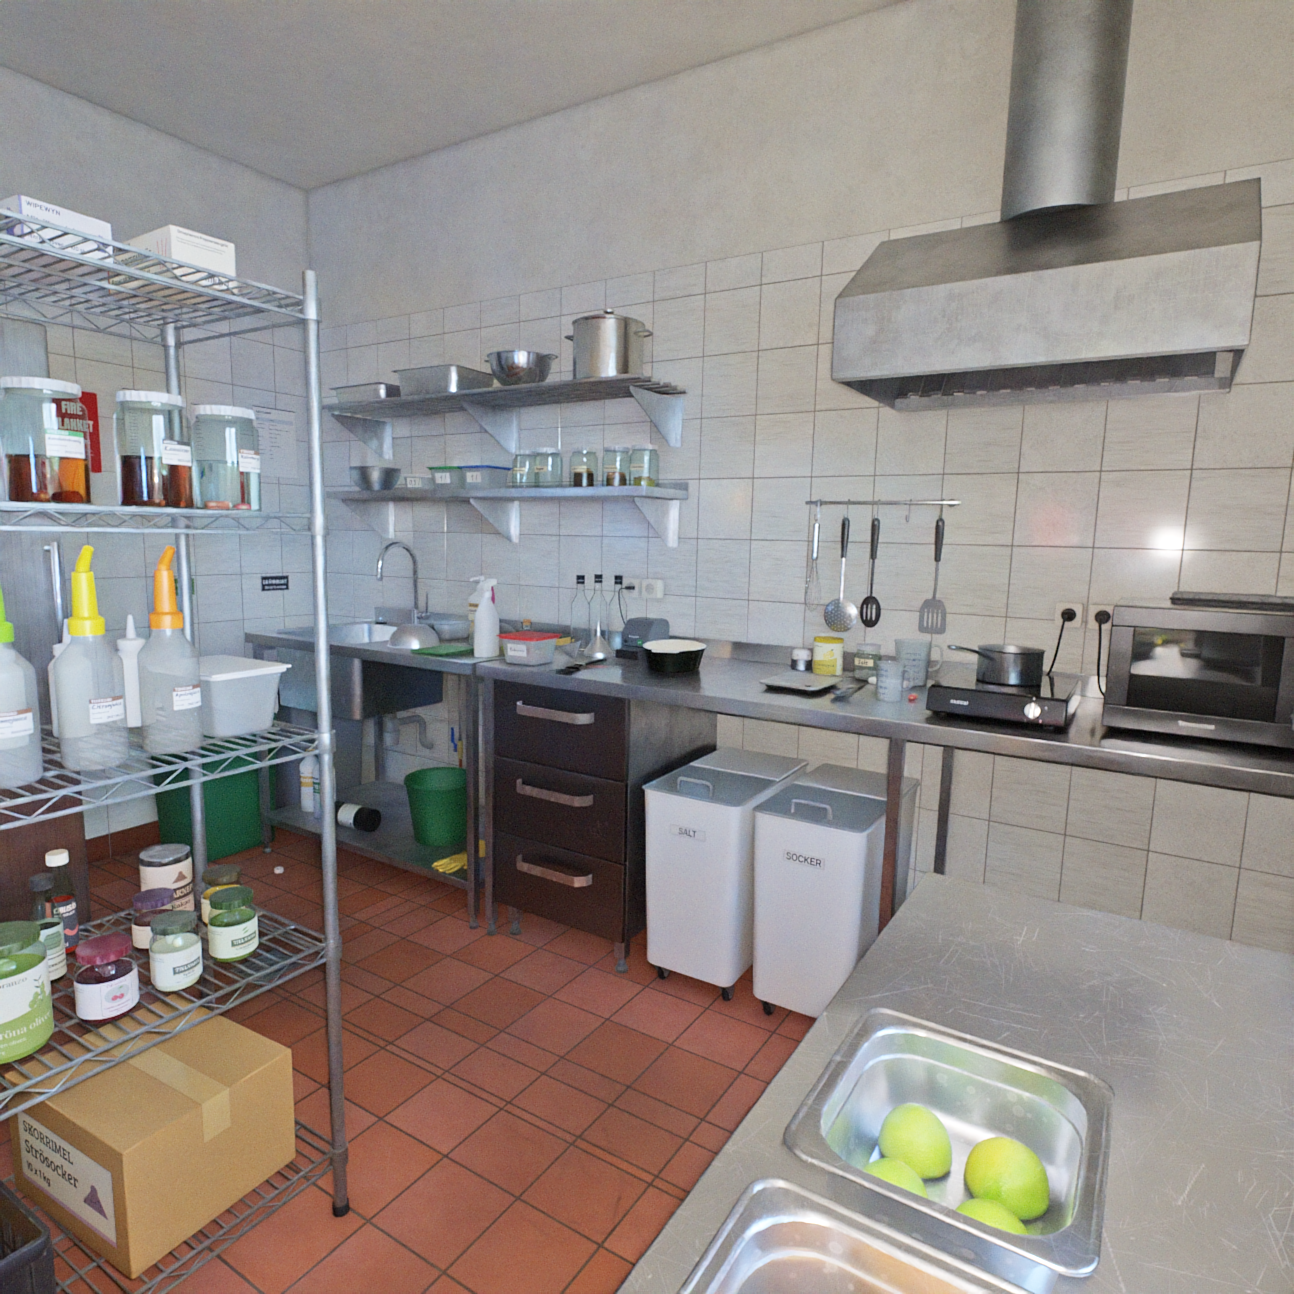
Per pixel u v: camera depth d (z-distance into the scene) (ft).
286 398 12.153
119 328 10.173
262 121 10.060
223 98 9.540
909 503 7.853
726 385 8.891
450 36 8.247
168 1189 4.334
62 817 8.081
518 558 10.710
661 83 8.934
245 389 11.611
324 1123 5.985
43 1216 5.129
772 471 8.718
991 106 7.277
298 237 12.093
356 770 12.407
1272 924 6.813
